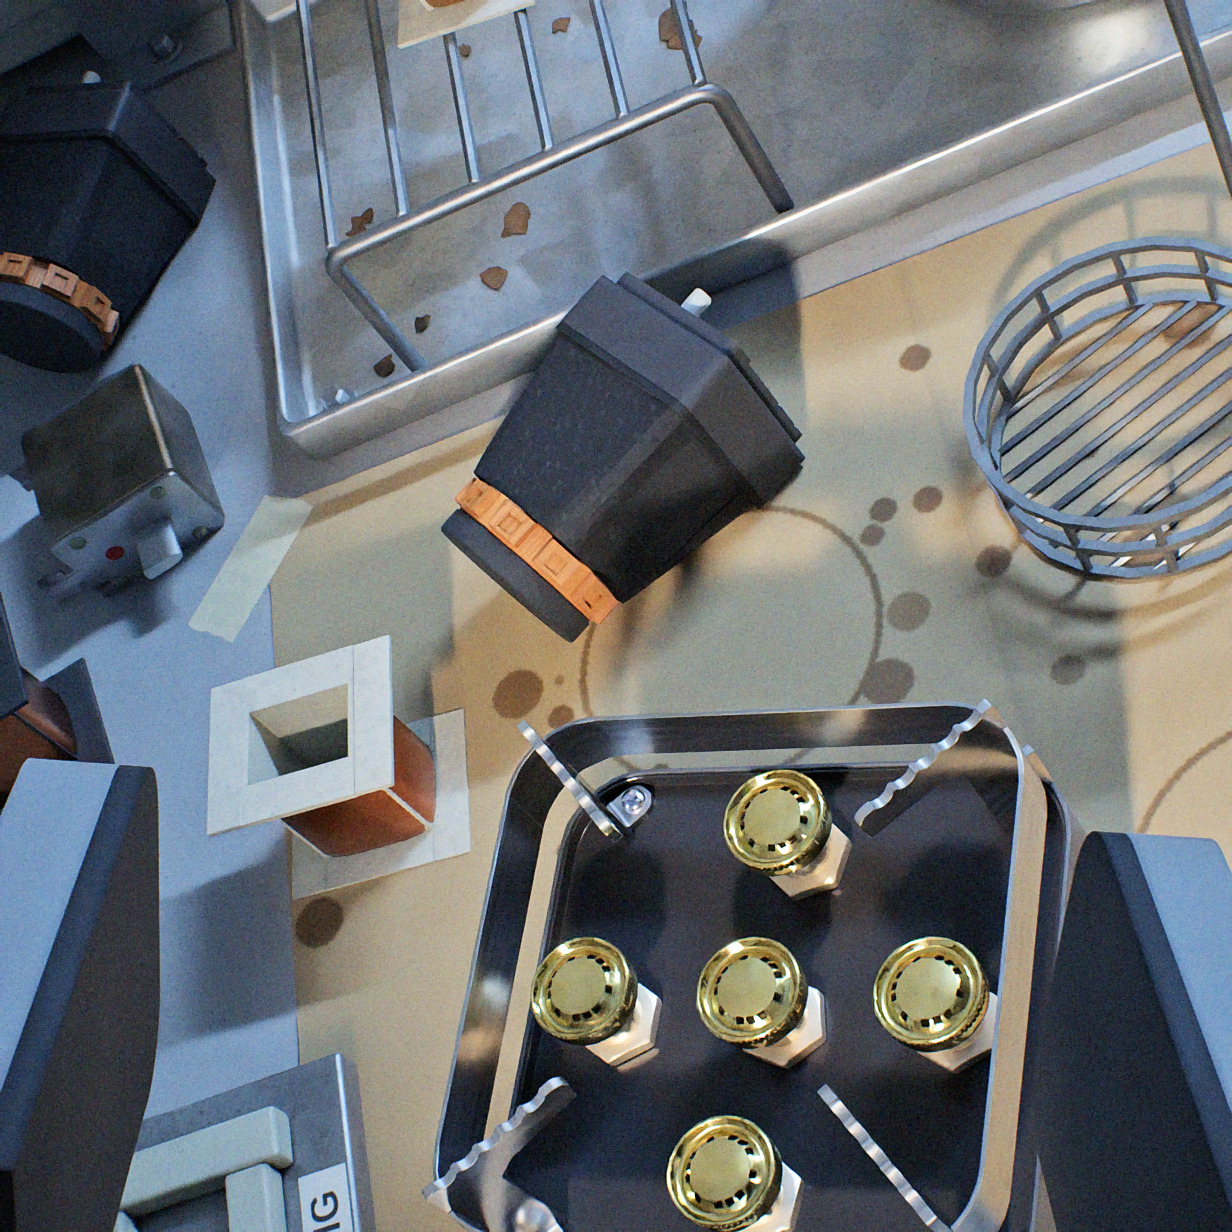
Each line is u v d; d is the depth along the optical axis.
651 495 0.595
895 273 0.644
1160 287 0.607
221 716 0.605
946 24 0.678
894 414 0.621
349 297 0.660
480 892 0.599
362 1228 0.556
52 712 0.672
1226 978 0.119
